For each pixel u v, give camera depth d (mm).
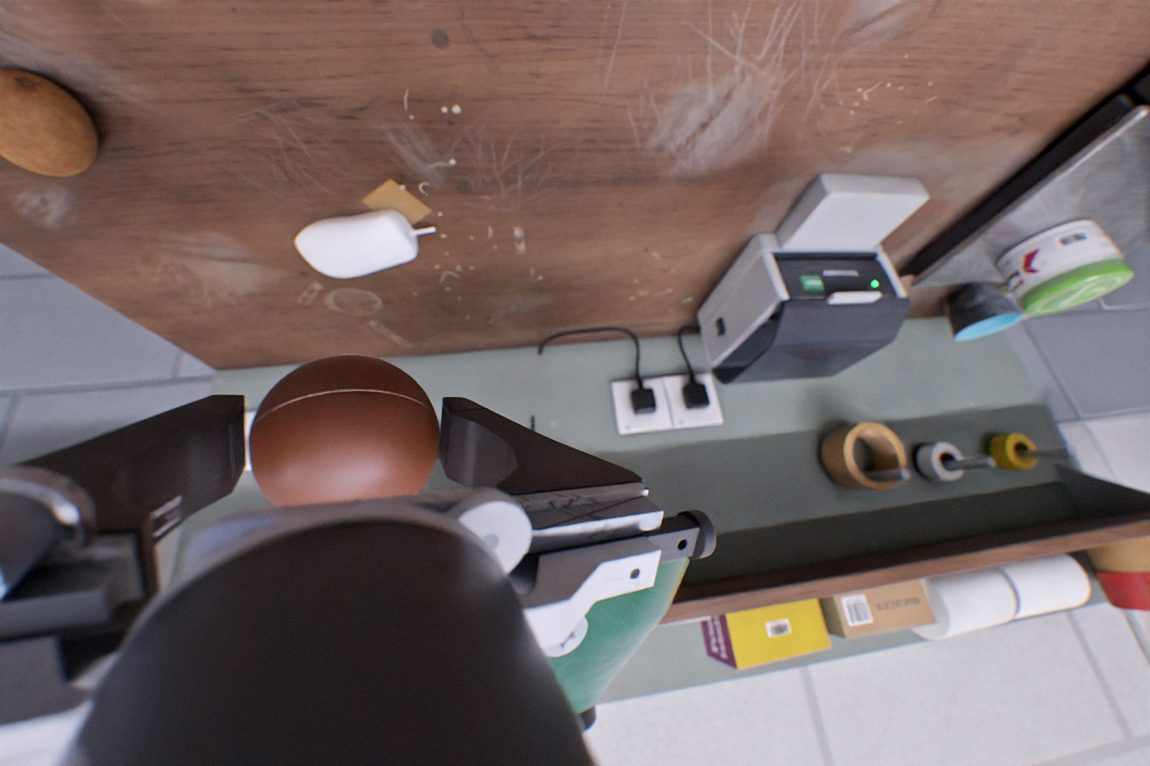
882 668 560
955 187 454
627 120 338
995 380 731
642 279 550
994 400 714
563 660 211
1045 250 475
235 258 423
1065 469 658
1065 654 582
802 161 397
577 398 657
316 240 383
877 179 420
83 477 79
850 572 449
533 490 103
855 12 281
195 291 461
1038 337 808
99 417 610
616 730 511
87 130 264
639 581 98
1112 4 292
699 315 635
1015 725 542
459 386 650
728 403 673
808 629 461
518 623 53
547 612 77
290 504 128
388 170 353
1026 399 720
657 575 221
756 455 642
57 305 677
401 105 304
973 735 535
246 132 306
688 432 649
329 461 124
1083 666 577
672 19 273
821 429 668
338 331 574
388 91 294
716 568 573
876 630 449
